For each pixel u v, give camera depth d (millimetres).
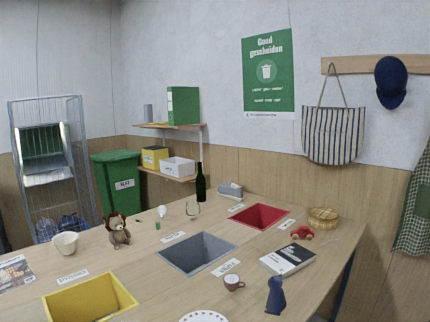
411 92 962
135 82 2907
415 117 971
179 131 2408
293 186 1596
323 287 795
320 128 1291
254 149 1788
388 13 942
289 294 787
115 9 2907
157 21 2380
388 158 1115
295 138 1526
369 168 1203
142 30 2620
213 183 2177
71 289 819
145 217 1495
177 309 749
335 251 1013
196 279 911
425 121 934
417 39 870
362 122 1132
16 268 878
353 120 1161
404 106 1005
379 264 1201
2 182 2257
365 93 1149
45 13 2287
